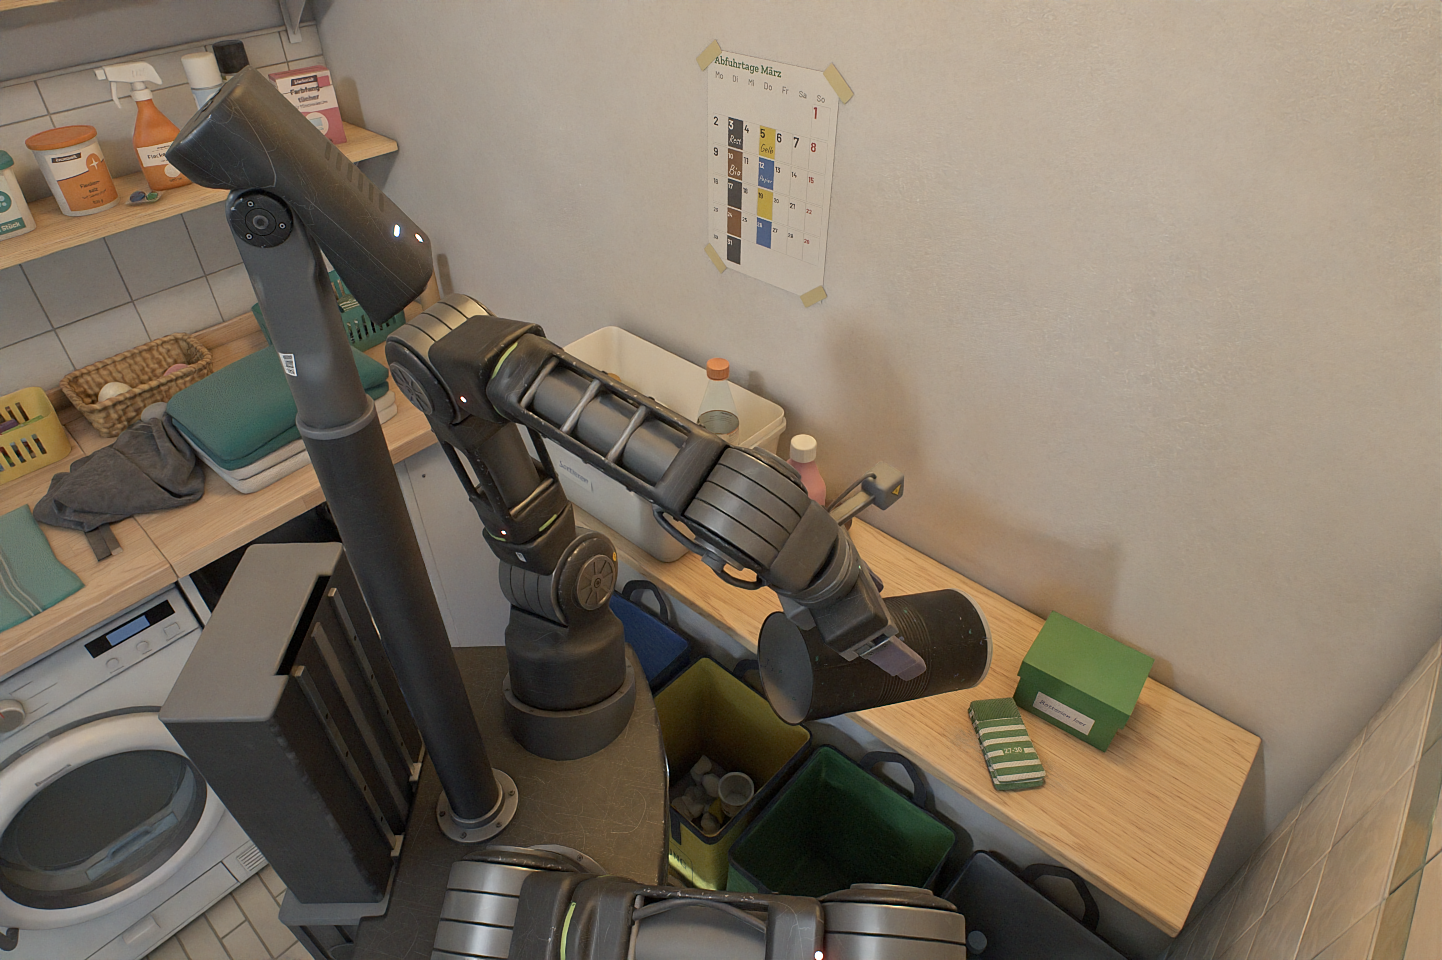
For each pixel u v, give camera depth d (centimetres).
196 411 140.8
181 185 148.1
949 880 162.8
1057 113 80.8
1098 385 92.0
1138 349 86.9
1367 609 83.0
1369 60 62.4
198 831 154.8
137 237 160.7
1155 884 84.6
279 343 50.4
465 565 185.1
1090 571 104.8
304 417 54.0
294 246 47.1
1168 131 74.9
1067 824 90.0
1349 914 62.8
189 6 150.6
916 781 148.3
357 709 77.9
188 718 61.5
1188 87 72.0
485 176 153.4
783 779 157.9
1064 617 102.4
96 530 133.4
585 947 55.5
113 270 159.8
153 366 167.8
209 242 171.7
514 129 140.7
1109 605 105.2
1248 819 106.0
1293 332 75.8
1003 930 149.9
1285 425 80.3
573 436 60.7
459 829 86.8
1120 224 82.0
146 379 167.5
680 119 114.5
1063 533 104.8
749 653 172.3
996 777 93.0
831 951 49.7
